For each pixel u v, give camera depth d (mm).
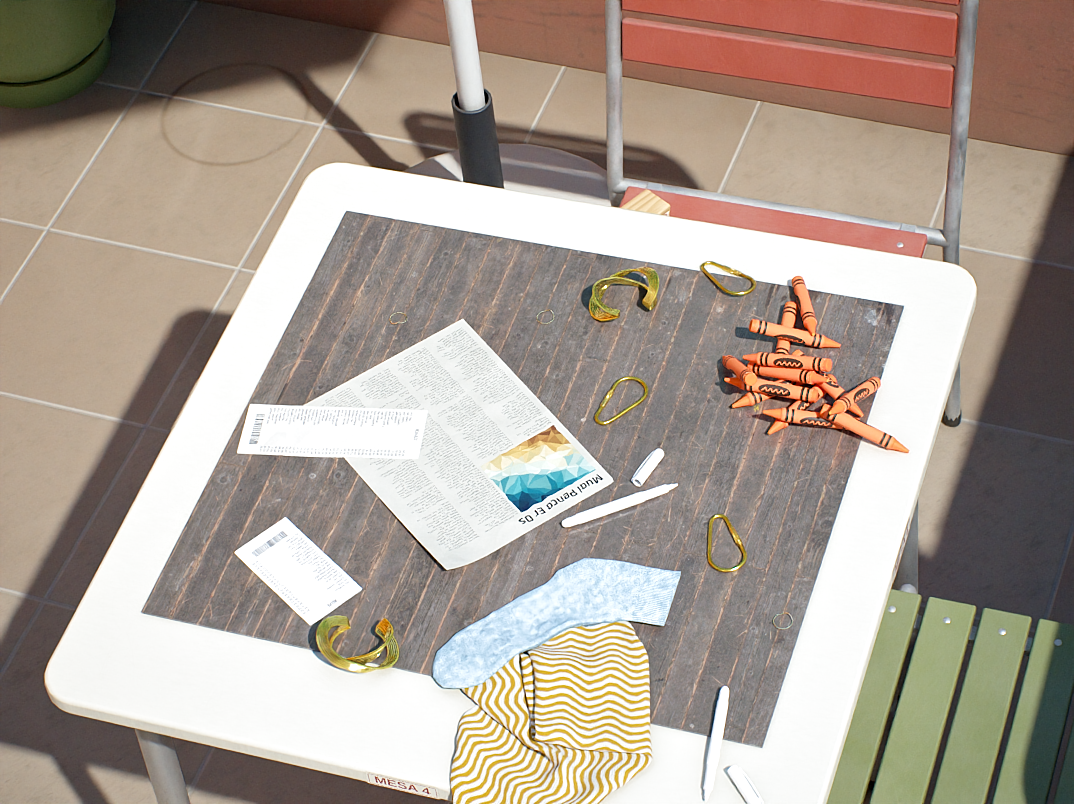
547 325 3022
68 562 3830
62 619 3764
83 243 4251
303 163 4327
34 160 4387
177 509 2898
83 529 3867
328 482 2900
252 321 3071
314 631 2771
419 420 2945
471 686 2694
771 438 2886
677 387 2945
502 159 4165
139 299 4159
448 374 2986
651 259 3080
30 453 3971
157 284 4177
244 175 4321
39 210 4309
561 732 2634
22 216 4303
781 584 2758
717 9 3405
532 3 4344
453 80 4425
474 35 3760
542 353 2995
